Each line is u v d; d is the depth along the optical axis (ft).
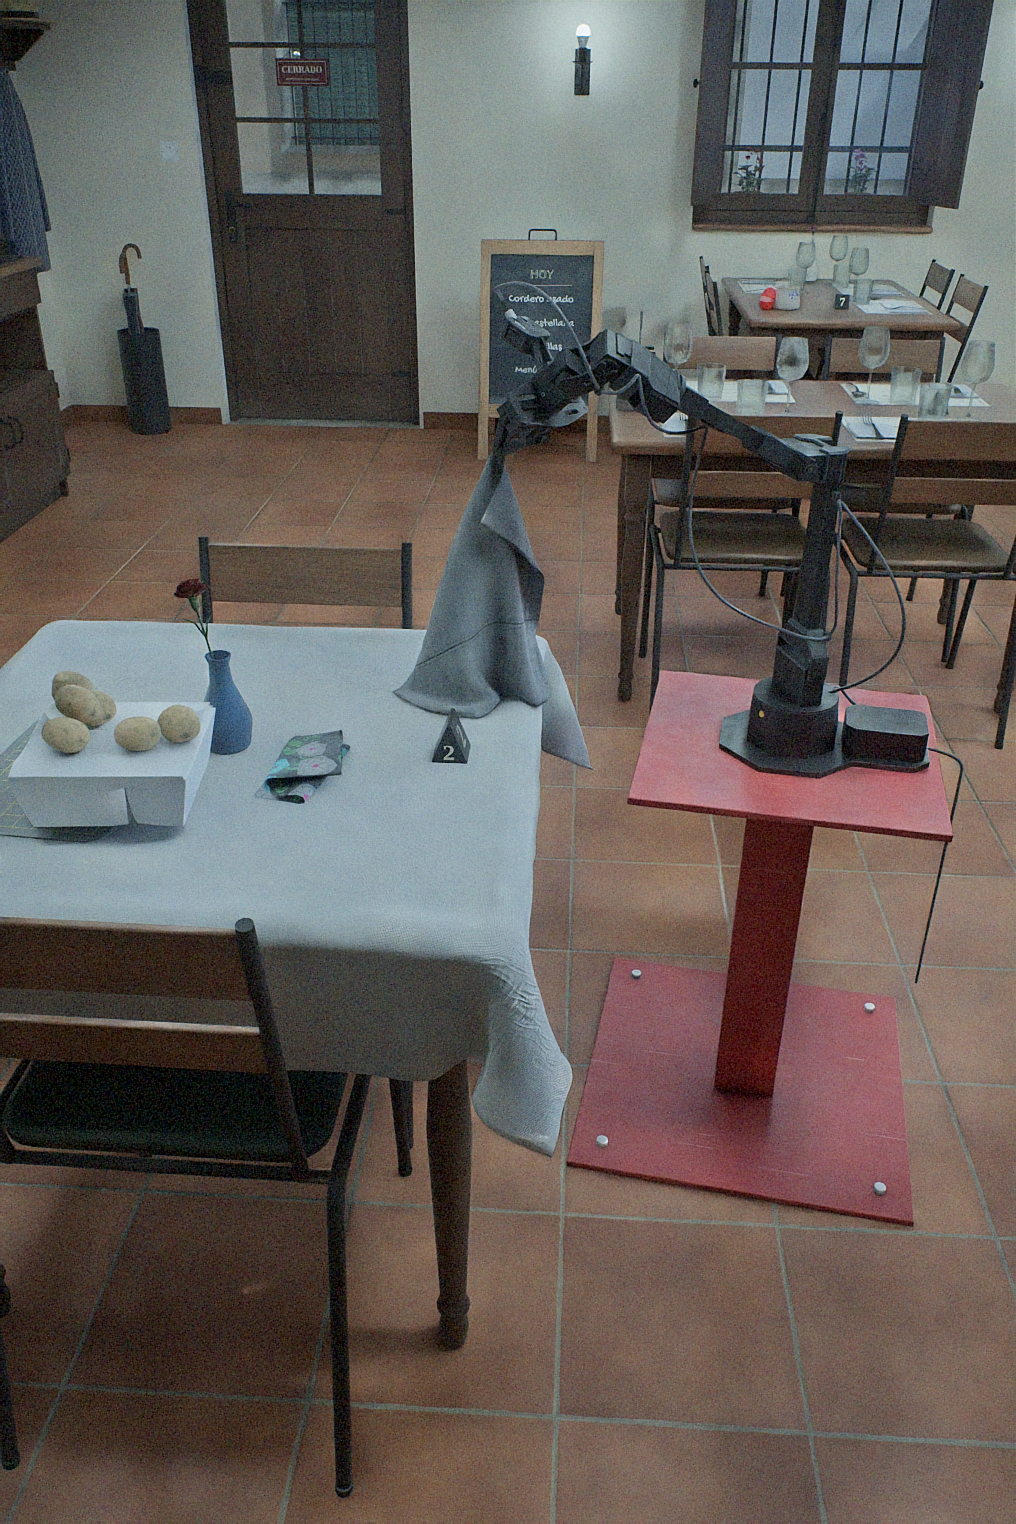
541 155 18.195
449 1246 5.138
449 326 19.475
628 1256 5.946
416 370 20.051
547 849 9.115
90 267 19.377
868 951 8.061
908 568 10.195
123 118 18.303
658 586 10.310
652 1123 6.656
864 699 6.377
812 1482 4.987
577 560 14.687
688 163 18.124
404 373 20.142
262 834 4.693
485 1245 5.997
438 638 5.574
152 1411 5.236
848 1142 6.545
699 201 17.688
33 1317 5.631
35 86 18.166
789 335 15.531
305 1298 5.729
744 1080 6.825
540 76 17.693
